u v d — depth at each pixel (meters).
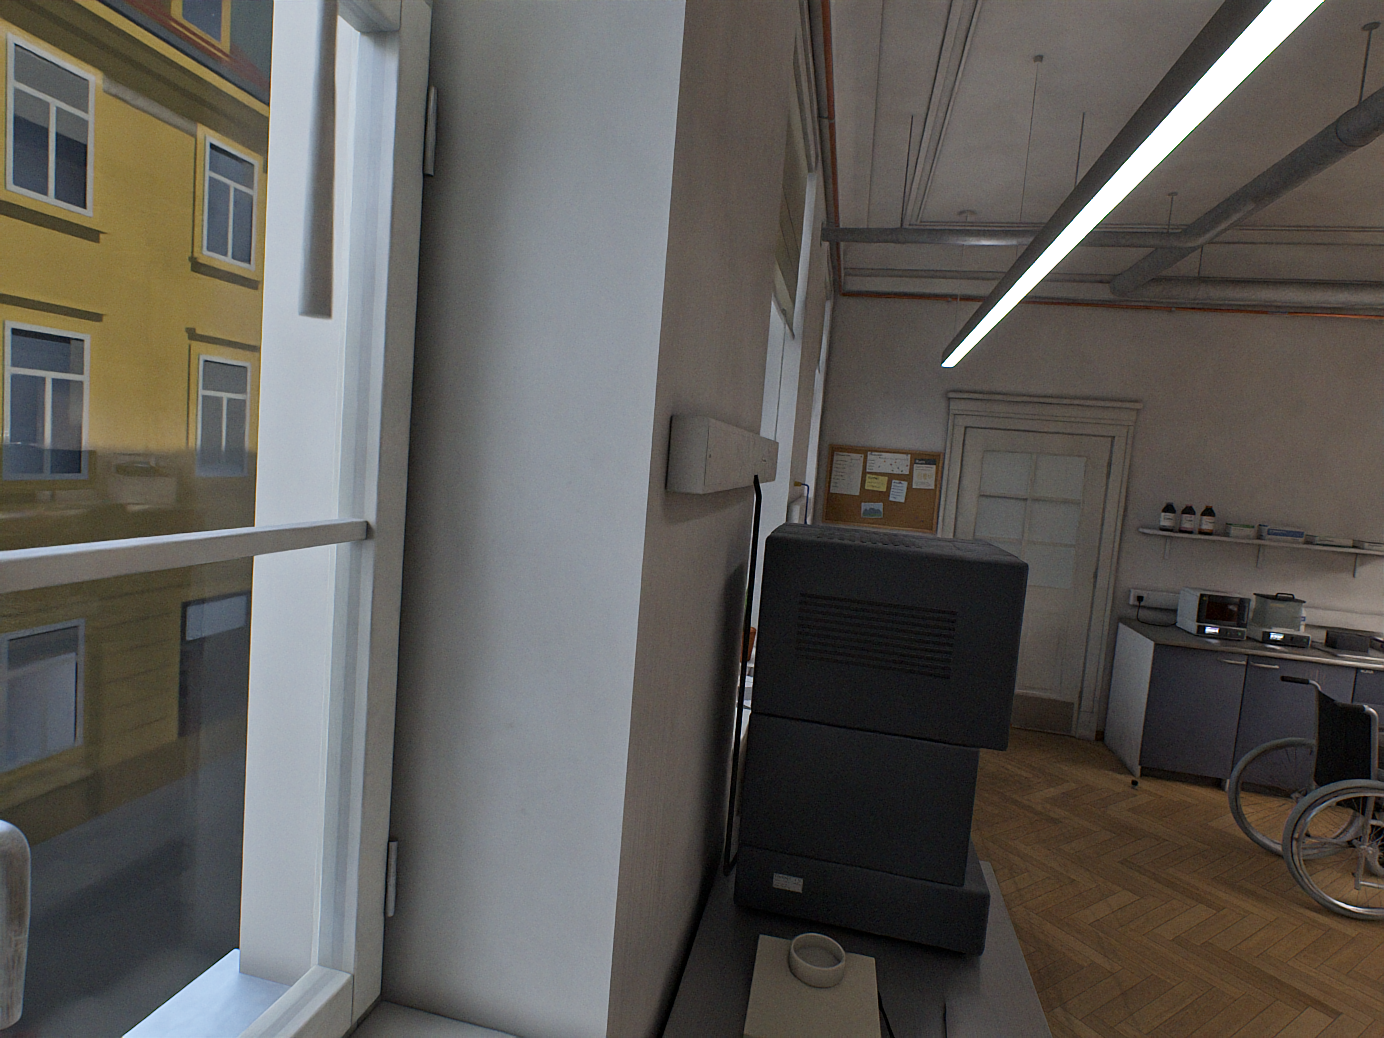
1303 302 4.458
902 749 1.457
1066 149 3.547
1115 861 3.497
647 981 1.164
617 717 0.912
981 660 1.416
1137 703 4.626
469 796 0.963
